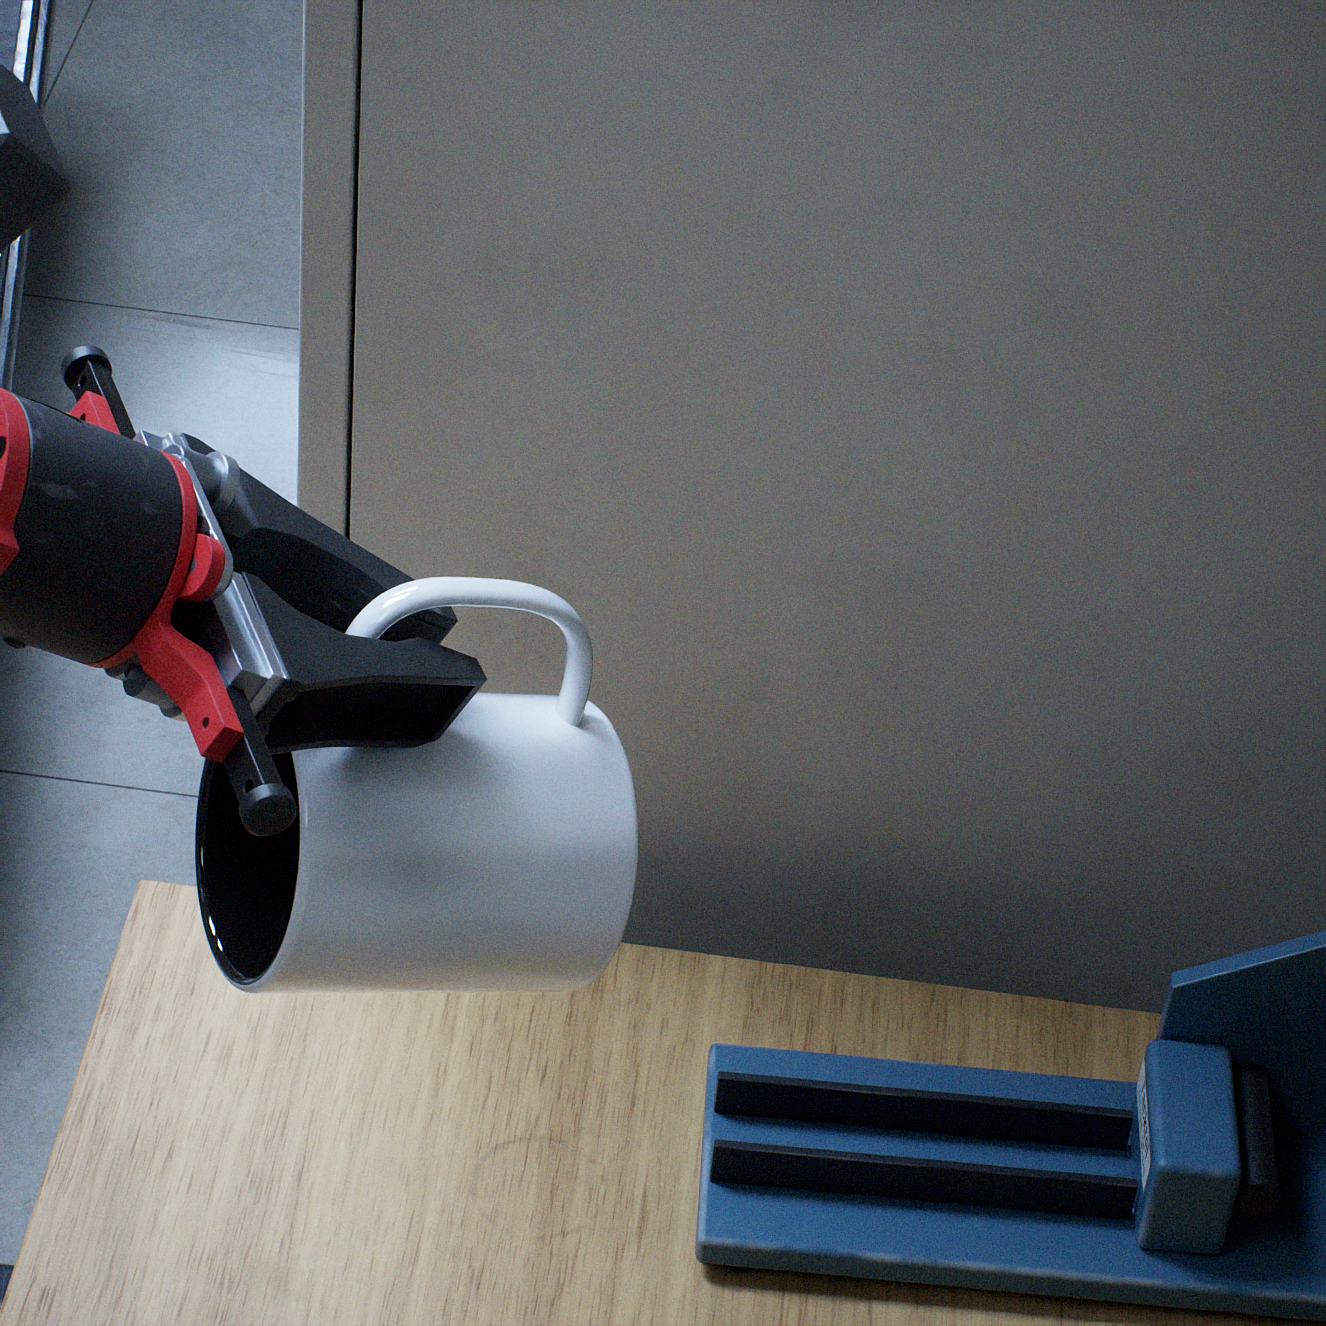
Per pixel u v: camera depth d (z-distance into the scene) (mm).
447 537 1292
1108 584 1273
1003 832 1354
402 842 928
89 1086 1274
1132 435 1231
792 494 1263
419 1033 1306
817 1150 1228
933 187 1176
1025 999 1342
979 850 1361
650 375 1237
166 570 862
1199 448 1231
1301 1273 1226
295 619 891
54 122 3320
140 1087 1275
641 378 1238
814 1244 1220
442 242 1211
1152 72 1140
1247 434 1225
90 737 2679
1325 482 1234
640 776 1356
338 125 1189
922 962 1402
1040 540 1264
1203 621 1279
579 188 1192
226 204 3237
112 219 3205
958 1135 1263
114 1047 1289
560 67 1163
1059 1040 1327
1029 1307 1229
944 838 1359
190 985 1315
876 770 1341
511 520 1284
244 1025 1302
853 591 1288
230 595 885
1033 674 1303
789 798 1354
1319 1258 1232
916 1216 1233
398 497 1283
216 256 3173
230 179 3269
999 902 1377
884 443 1244
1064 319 1204
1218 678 1295
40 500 838
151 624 863
